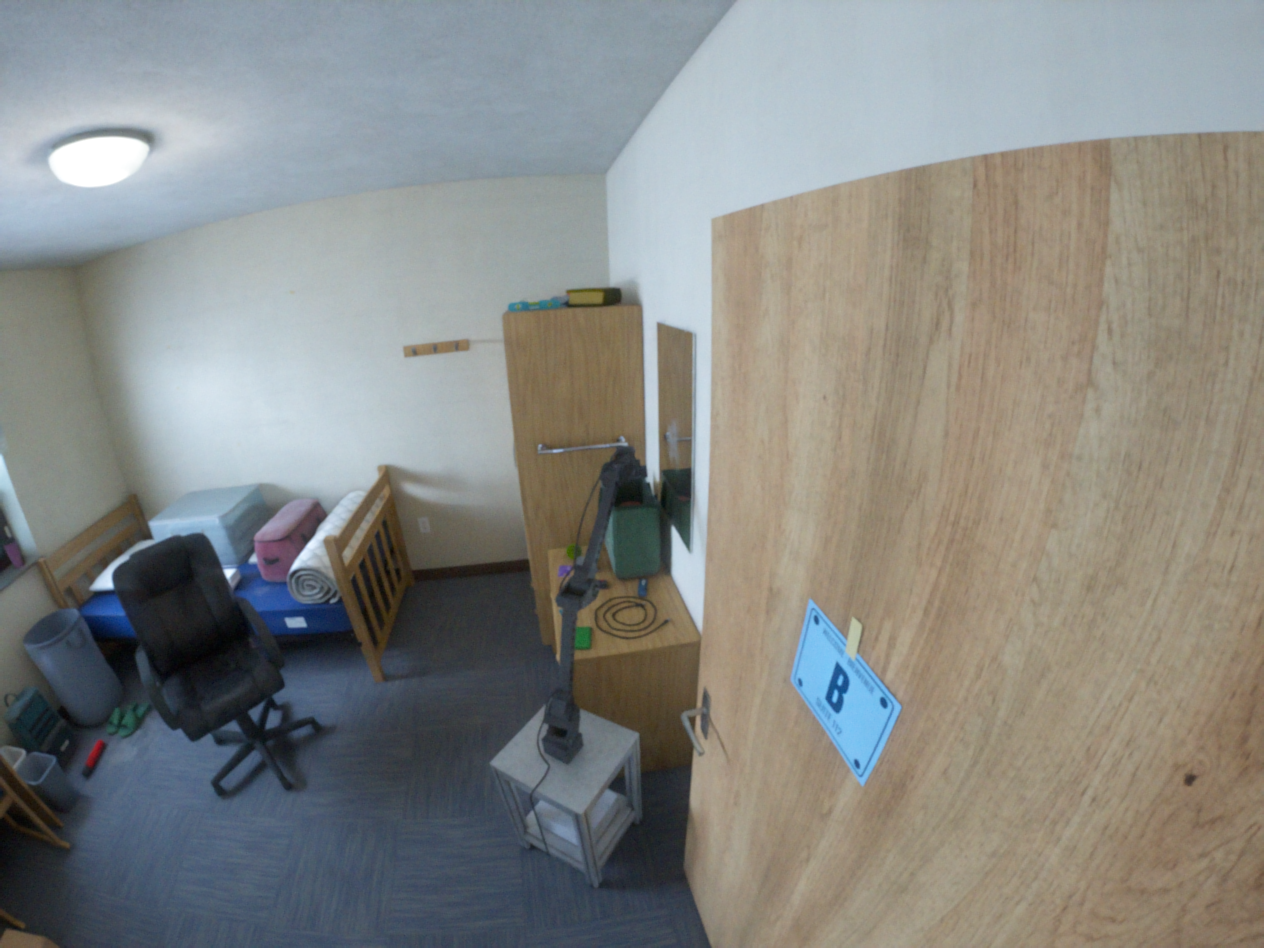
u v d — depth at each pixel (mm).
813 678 586
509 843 1593
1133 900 159
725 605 887
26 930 634
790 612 643
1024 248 252
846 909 498
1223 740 135
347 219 2404
